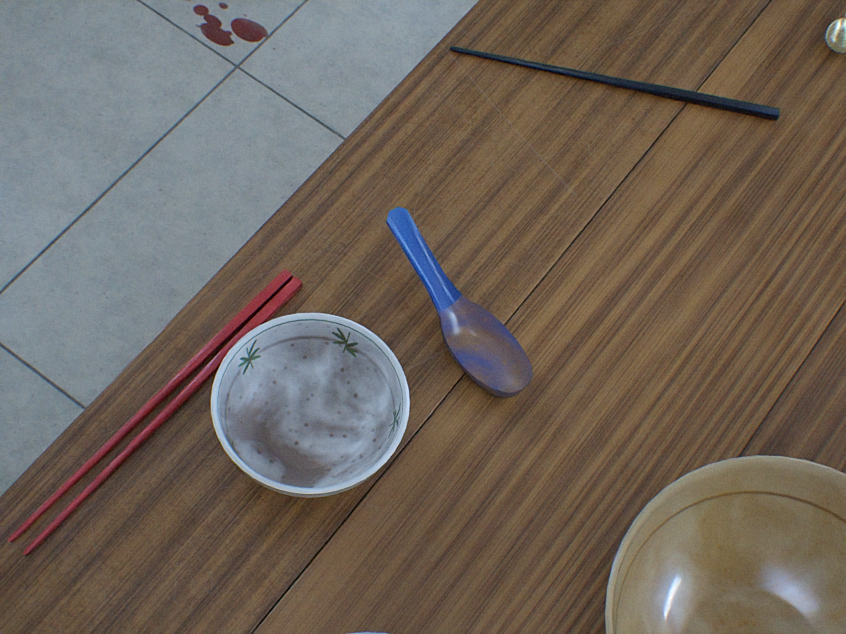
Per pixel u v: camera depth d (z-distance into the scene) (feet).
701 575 2.678
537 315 2.984
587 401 2.902
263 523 2.725
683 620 2.657
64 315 5.586
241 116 6.087
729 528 2.683
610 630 2.399
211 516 2.722
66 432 2.775
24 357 5.490
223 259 5.762
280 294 2.927
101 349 5.533
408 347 2.923
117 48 6.194
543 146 3.182
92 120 6.013
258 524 2.723
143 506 2.720
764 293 3.056
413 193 3.096
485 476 2.808
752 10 3.416
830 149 3.247
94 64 6.145
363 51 6.302
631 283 3.039
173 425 2.801
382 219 3.058
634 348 2.968
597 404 2.901
